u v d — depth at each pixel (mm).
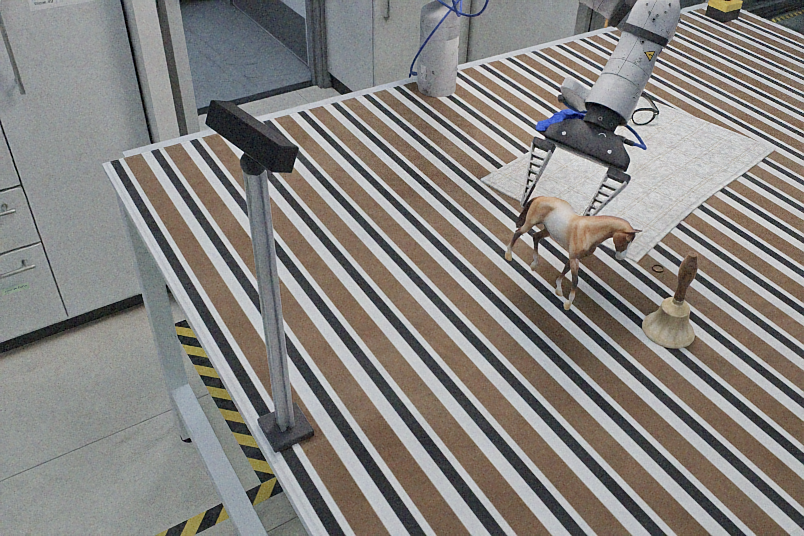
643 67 1170
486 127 1734
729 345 1211
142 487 2001
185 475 2033
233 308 1257
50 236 2159
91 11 1888
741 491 1002
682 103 1843
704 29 2200
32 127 1965
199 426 1879
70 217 2161
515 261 1364
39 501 1962
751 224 1464
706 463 1036
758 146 1685
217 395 2247
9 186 2016
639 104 1826
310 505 976
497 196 1521
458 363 1171
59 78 1934
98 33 1926
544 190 1534
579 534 951
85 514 1936
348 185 1542
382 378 1145
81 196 2144
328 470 1017
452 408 1103
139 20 1879
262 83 3802
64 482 2007
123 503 1963
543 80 1923
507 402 1113
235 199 1497
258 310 1254
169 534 1897
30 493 1979
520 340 1212
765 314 1268
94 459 2065
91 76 1976
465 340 1210
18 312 2235
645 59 1169
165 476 2029
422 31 1764
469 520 963
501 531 952
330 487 997
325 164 1601
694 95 1877
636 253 1383
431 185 1547
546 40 3062
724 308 1278
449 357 1181
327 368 1158
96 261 2285
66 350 2376
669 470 1026
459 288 1305
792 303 1291
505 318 1250
